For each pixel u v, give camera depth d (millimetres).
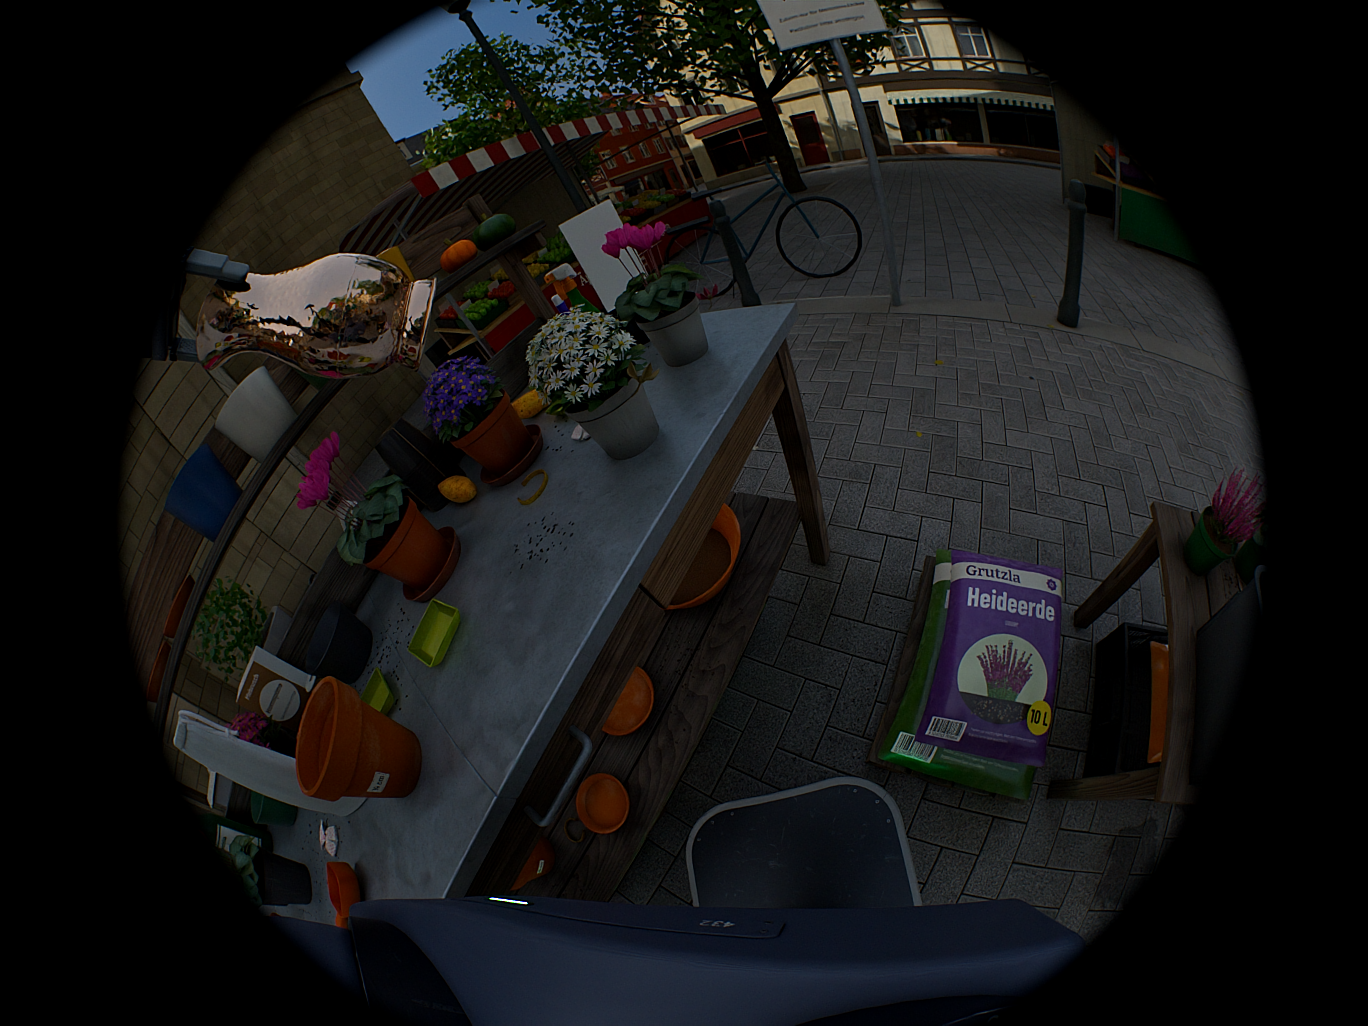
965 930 70
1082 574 802
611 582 381
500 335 3193
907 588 1073
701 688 883
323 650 479
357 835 281
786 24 751
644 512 424
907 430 1429
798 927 107
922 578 943
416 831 270
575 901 160
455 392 473
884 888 467
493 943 99
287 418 371
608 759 847
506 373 832
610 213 529
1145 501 760
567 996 77
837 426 1589
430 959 91
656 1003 72
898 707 780
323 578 545
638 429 467
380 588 610
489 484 605
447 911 114
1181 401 783
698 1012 67
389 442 554
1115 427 958
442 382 466
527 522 507
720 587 979
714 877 600
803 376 1900
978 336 1592
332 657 420
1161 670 397
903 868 479
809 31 754
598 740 888
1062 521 926
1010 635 586
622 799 764
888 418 1501
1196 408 711
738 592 1005
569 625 368
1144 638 525
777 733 974
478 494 631
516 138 1841
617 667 445
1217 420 606
